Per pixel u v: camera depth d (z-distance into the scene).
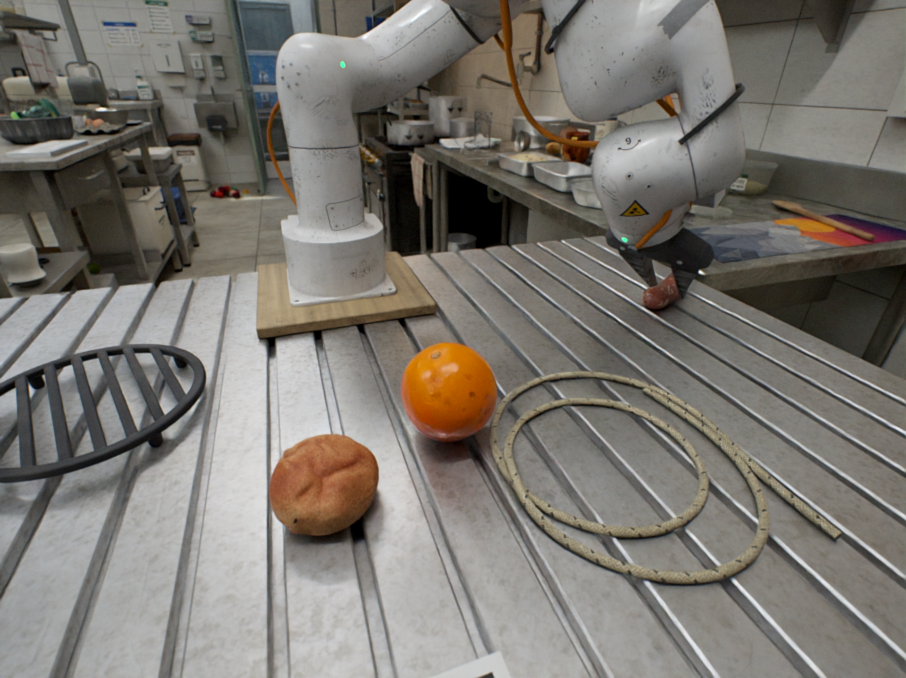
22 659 0.233
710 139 0.372
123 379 0.447
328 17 5.218
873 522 0.313
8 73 4.580
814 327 1.292
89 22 4.604
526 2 0.484
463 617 0.255
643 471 0.351
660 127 0.394
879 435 0.390
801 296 1.098
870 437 0.388
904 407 0.424
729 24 1.402
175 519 0.307
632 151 0.393
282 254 3.421
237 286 0.647
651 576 0.271
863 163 1.127
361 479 0.302
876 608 0.261
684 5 0.345
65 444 0.342
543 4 0.389
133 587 0.266
